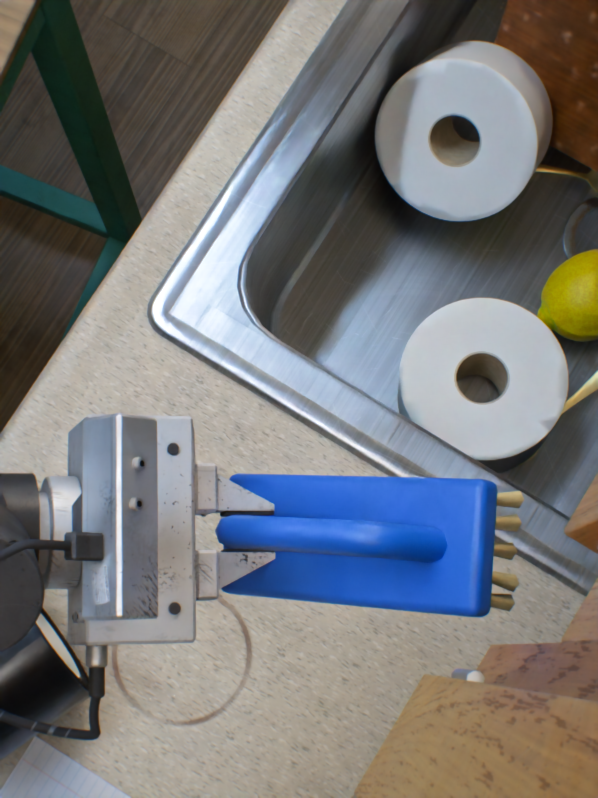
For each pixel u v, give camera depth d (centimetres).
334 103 113.2
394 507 71.9
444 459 108.4
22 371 202.4
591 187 132.3
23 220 206.2
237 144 112.7
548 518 107.8
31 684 96.4
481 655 106.2
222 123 112.8
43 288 204.5
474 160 122.7
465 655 106.2
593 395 129.0
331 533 68.6
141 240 111.2
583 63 121.4
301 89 113.2
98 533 63.1
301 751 104.9
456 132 133.1
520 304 130.4
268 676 105.8
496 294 130.5
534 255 131.2
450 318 122.9
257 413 109.1
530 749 29.3
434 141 124.5
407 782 44.1
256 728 105.2
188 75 210.2
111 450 63.6
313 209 123.5
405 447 108.6
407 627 106.5
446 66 120.1
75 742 104.9
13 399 201.7
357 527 68.0
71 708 99.8
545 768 27.0
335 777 104.6
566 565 107.0
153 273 110.9
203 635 106.3
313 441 108.8
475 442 120.2
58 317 203.8
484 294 130.5
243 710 105.4
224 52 210.8
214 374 109.6
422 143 123.7
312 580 74.6
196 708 105.4
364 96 117.6
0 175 193.0
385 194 132.0
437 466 108.3
